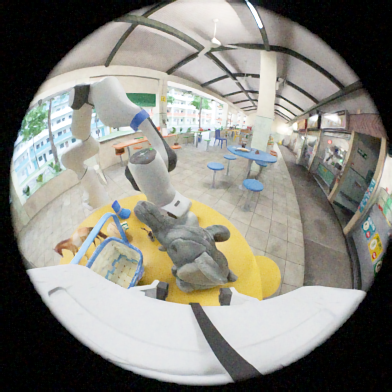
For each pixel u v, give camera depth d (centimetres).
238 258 36.2
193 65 270.6
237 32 76.5
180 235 20.0
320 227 129.6
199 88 454.1
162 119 379.7
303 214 159.7
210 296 25.1
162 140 33.0
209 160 344.4
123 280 24.7
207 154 399.1
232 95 670.7
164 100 342.4
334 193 182.6
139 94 260.8
